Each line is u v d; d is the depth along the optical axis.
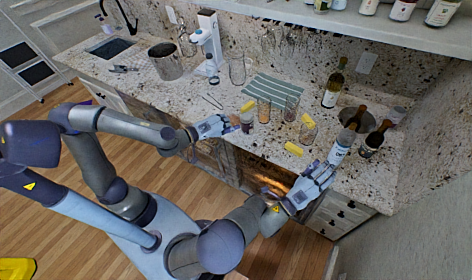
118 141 2.245
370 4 0.753
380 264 0.781
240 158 1.459
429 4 0.798
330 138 1.043
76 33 2.848
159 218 0.936
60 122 0.565
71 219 1.749
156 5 1.519
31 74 2.506
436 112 0.805
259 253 1.540
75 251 1.597
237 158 1.373
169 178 1.948
